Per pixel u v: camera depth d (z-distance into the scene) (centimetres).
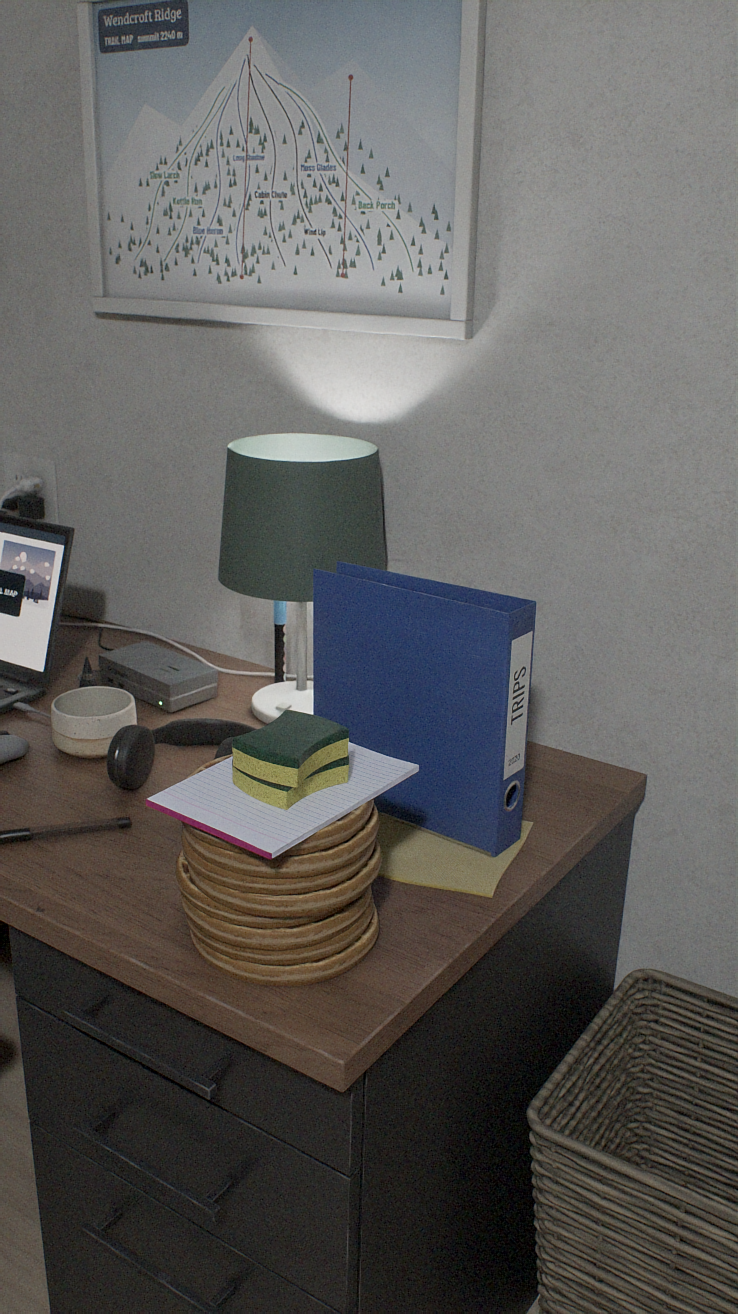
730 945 146.4
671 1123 150.0
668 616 138.9
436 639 120.9
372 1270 110.2
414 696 124.7
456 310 140.9
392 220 143.4
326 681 131.9
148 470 180.4
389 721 127.8
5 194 181.3
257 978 102.5
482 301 141.1
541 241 134.8
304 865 98.5
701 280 125.9
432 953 108.0
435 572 155.8
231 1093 108.0
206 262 161.3
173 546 181.9
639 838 149.5
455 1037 114.4
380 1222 109.3
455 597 124.0
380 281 146.7
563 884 130.6
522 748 123.2
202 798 102.8
